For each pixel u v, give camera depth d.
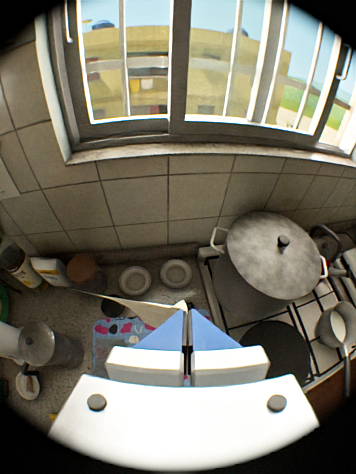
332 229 0.696
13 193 0.335
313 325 0.460
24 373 0.222
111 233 0.503
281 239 0.361
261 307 0.362
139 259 0.594
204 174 0.402
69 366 0.341
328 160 0.407
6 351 0.261
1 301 0.428
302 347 0.382
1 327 0.274
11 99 0.197
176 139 0.382
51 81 0.224
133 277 0.557
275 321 0.443
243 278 0.338
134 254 0.567
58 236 0.476
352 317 0.378
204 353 0.058
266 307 0.356
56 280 0.469
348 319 0.393
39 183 0.339
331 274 0.452
